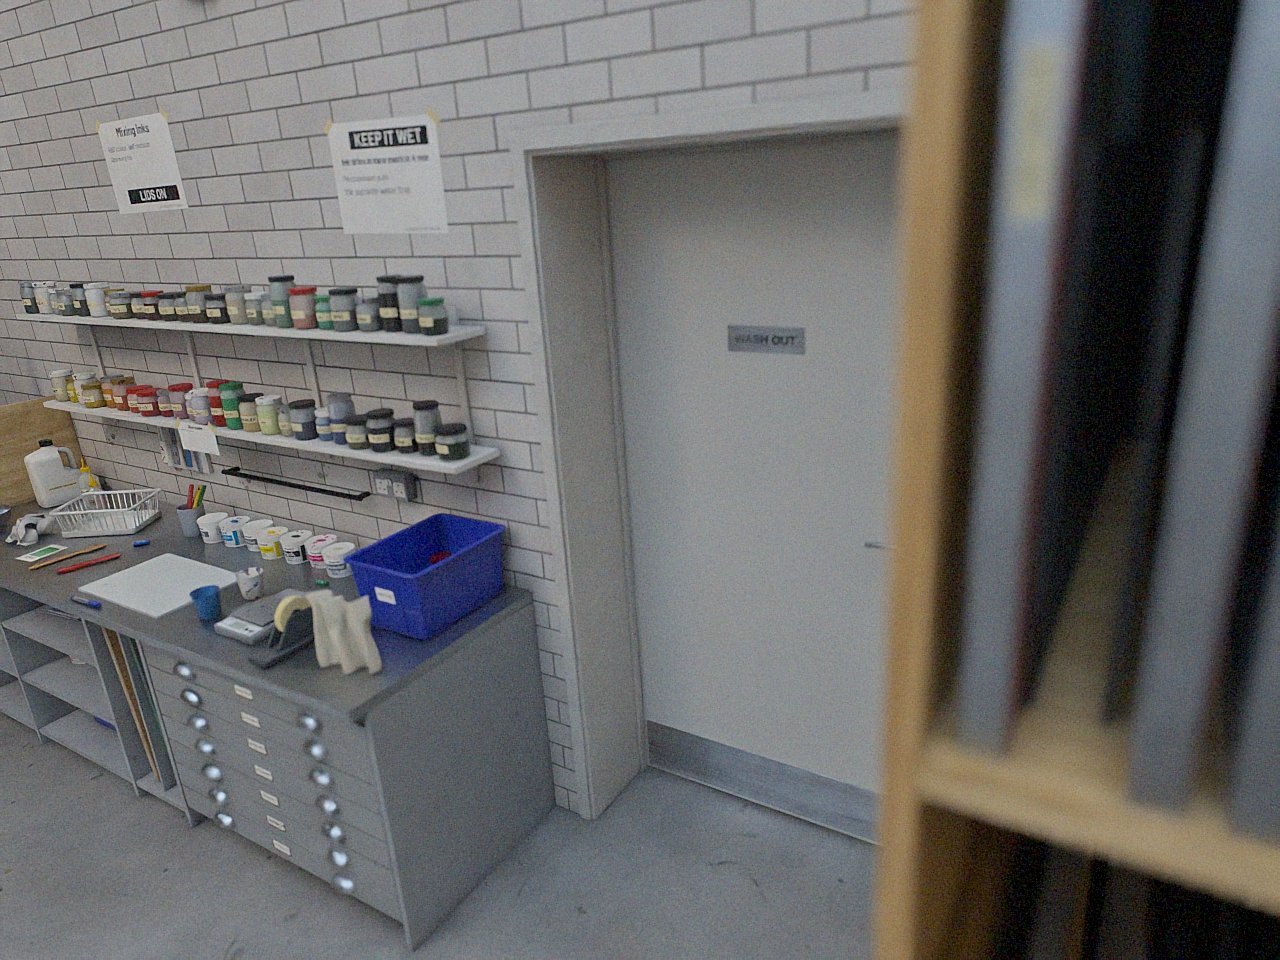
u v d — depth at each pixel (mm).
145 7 2672
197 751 2602
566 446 2382
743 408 2363
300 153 2520
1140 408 1567
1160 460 1482
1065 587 1002
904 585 734
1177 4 1364
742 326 2283
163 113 2789
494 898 2502
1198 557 622
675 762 2935
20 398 3986
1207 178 1412
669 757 2943
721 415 2407
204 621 2530
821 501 2328
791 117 1734
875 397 2156
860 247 2058
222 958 2368
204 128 2709
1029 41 587
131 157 2954
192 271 2982
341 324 2385
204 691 2512
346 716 2046
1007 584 714
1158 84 1407
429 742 2289
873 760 2506
